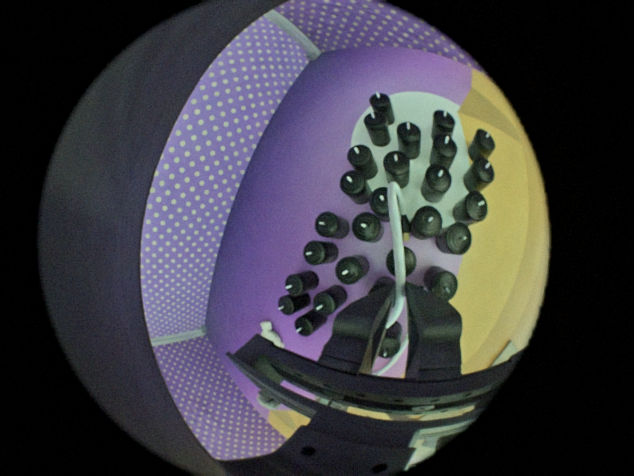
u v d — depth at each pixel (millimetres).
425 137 138
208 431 185
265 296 332
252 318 363
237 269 410
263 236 343
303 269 271
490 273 80
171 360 400
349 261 170
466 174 95
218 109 258
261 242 346
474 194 77
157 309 398
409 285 89
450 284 95
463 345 86
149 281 343
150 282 347
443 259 133
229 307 443
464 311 101
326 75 241
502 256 65
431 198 132
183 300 478
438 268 121
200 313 576
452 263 124
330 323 230
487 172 59
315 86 264
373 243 197
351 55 186
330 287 215
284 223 304
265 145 363
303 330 203
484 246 90
